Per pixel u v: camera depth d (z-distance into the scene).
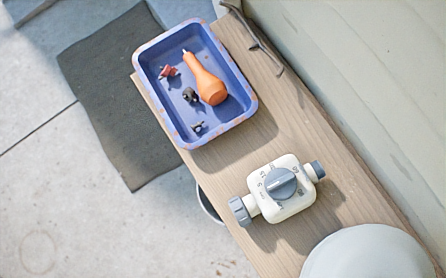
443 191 0.505
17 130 1.907
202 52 0.780
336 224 0.674
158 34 1.935
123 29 1.967
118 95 1.879
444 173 0.483
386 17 0.407
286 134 0.722
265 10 0.722
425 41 0.375
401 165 0.596
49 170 1.834
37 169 1.843
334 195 0.686
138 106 1.852
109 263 1.695
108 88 1.894
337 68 0.587
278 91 0.744
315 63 0.668
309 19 0.578
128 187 1.762
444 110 0.404
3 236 1.781
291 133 0.722
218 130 0.707
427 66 0.392
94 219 1.751
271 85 0.748
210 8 1.938
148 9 1.979
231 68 0.733
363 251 0.527
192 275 1.645
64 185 1.807
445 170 0.478
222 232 1.675
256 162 0.716
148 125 1.824
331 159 0.702
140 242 1.703
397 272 0.513
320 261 0.555
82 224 1.752
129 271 1.677
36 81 1.963
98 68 1.929
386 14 0.405
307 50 0.668
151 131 1.815
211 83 0.715
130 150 1.803
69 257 1.721
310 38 0.635
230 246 1.657
